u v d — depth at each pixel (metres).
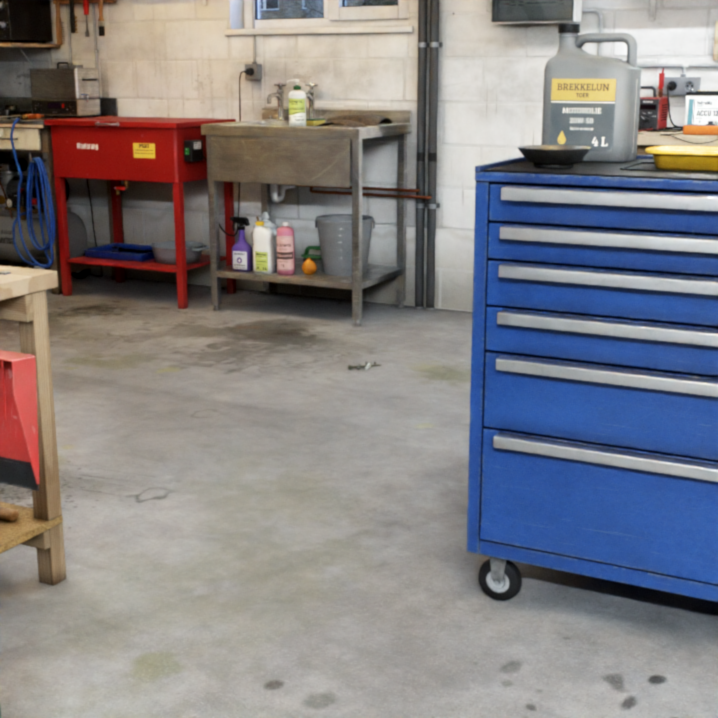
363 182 5.655
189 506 3.072
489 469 2.398
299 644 2.333
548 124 2.491
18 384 1.695
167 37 5.985
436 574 2.656
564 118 2.465
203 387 4.228
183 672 2.225
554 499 2.345
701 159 2.221
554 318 2.221
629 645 2.327
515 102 5.210
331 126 5.230
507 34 5.155
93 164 5.654
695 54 4.805
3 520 2.561
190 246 5.928
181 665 2.251
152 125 5.419
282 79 5.731
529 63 5.139
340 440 3.620
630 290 2.174
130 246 6.149
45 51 6.374
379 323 5.295
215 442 3.602
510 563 2.494
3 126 5.852
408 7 5.340
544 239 2.194
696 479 2.198
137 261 5.826
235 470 3.349
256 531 2.905
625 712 2.084
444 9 5.263
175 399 4.073
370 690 2.159
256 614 2.462
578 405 2.274
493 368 2.341
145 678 2.203
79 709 2.096
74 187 6.499
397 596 2.545
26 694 2.147
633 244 2.117
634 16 4.884
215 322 5.320
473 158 5.363
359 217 5.107
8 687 2.171
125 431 3.712
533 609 2.483
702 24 4.766
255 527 2.931
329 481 3.259
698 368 2.148
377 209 5.651
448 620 2.434
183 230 5.537
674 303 2.141
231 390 4.188
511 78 5.192
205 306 5.682
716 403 2.147
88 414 3.897
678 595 2.549
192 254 5.739
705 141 4.277
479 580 2.528
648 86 4.714
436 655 2.288
